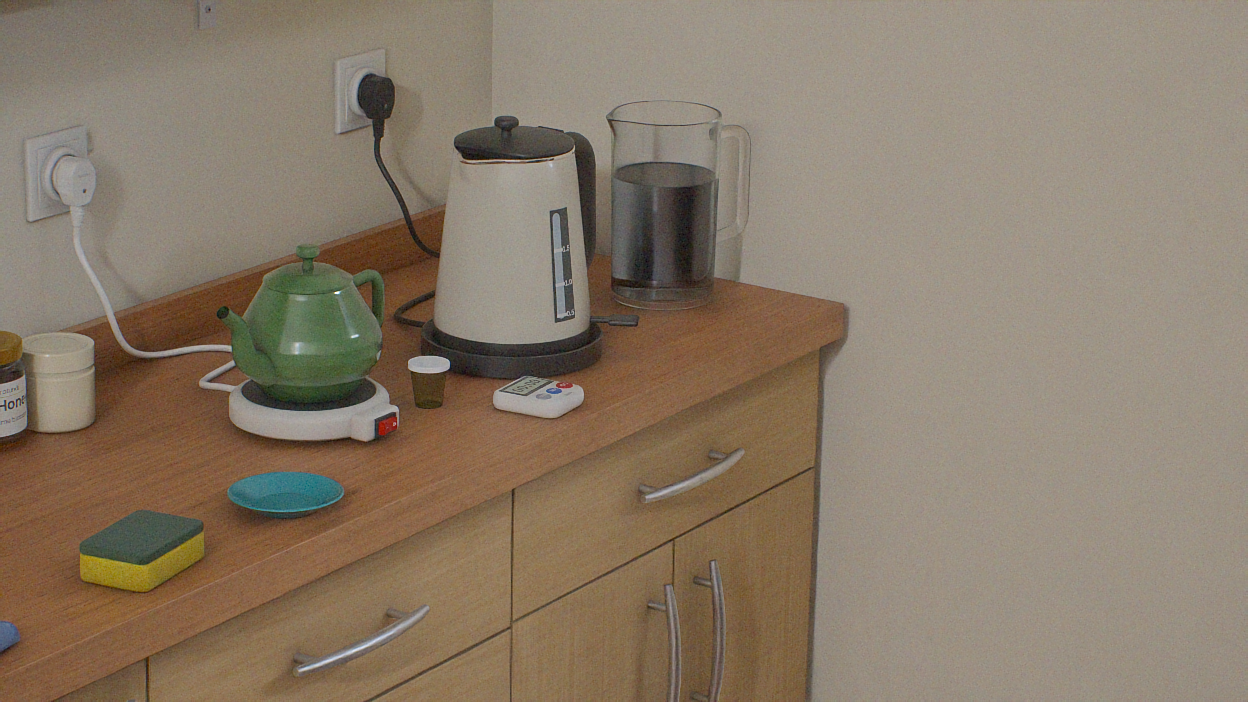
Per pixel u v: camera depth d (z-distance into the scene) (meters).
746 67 3.373
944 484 3.356
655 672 3.208
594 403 3.003
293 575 2.629
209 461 2.822
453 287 3.081
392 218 3.459
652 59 3.439
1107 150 3.156
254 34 3.208
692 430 3.182
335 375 2.855
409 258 3.447
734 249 3.437
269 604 2.652
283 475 2.749
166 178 3.135
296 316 2.848
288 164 3.291
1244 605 3.189
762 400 3.290
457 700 2.916
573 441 2.952
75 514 2.685
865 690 3.476
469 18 3.510
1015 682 3.364
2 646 2.389
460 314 3.079
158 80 3.099
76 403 2.883
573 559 3.039
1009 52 3.192
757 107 3.377
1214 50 3.066
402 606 2.815
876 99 3.292
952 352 3.312
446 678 2.894
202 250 3.201
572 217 3.080
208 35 3.149
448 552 2.859
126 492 2.740
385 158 3.429
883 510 3.407
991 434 3.309
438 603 2.861
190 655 2.577
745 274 3.436
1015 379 3.277
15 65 2.930
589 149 3.182
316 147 3.325
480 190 3.043
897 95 3.277
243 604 2.580
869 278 3.348
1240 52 3.051
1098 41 3.133
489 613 2.934
